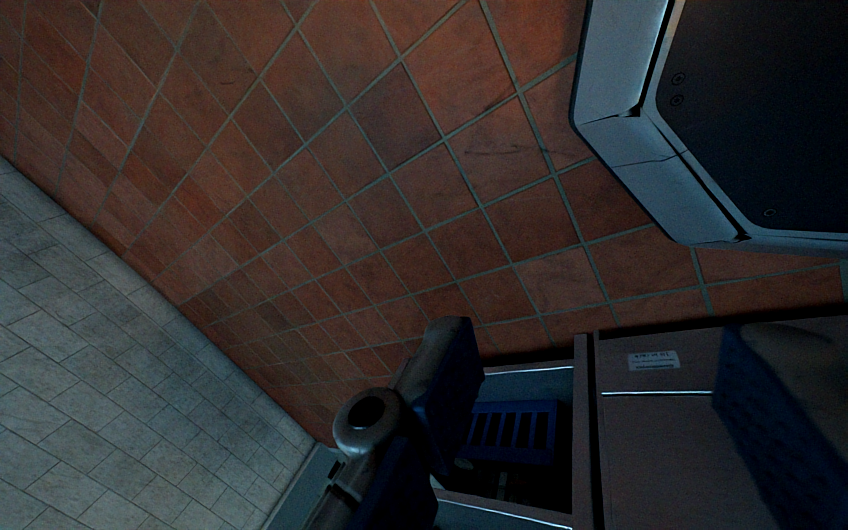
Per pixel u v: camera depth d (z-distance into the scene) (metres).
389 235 0.800
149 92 0.827
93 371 1.331
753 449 0.059
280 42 0.622
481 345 0.904
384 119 0.631
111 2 0.717
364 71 0.593
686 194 0.303
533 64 0.493
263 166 0.826
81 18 0.772
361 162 0.708
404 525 0.057
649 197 0.351
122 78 0.833
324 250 0.924
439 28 0.511
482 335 0.879
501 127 0.560
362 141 0.677
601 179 0.548
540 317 0.770
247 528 1.591
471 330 0.091
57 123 1.050
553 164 0.563
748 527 0.368
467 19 0.491
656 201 0.347
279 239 0.973
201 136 0.848
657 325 0.666
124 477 1.325
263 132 0.763
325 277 0.995
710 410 0.471
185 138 0.874
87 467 1.262
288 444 1.833
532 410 0.774
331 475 1.983
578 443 0.550
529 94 0.516
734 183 0.277
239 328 1.453
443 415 0.074
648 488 0.436
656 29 0.245
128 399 1.385
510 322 0.813
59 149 1.136
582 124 0.340
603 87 0.300
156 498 1.379
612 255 0.617
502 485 1.156
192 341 1.605
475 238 0.710
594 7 0.293
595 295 0.679
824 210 0.268
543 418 0.806
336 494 0.056
